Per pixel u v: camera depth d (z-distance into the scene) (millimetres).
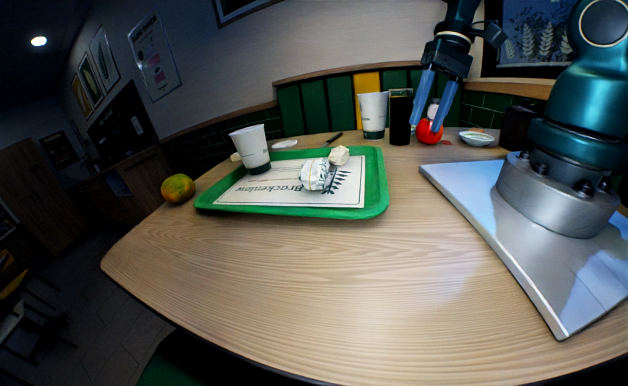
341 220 212
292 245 192
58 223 1605
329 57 894
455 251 141
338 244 181
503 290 97
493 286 103
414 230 175
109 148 1847
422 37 694
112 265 208
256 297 145
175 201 332
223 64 1023
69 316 787
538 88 297
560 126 89
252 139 324
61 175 1821
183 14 799
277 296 143
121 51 991
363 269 151
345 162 342
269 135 1307
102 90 1292
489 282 107
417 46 733
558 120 88
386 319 111
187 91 1194
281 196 282
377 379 80
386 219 199
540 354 54
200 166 1672
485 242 138
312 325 118
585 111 61
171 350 318
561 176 99
